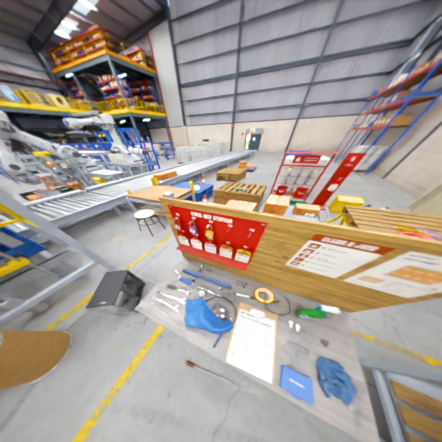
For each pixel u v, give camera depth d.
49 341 1.134
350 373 0.596
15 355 0.918
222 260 0.830
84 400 1.007
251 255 0.725
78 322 1.442
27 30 10.988
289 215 1.831
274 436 0.867
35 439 0.880
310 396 0.538
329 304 0.798
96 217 3.040
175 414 0.946
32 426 0.921
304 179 3.891
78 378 1.102
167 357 1.193
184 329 0.748
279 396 0.999
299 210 1.768
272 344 0.683
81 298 1.660
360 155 2.576
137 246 2.437
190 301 0.873
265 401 0.982
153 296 0.910
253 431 0.884
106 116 4.556
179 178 4.750
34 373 1.032
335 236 0.446
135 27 12.028
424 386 0.898
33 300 1.325
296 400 0.539
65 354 1.217
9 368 0.891
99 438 0.877
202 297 0.895
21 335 1.004
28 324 1.438
